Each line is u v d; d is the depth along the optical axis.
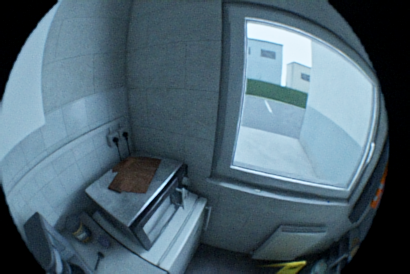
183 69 0.630
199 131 0.744
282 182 0.679
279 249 0.782
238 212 0.888
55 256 0.128
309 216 0.660
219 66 0.562
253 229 0.913
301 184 0.629
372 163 0.253
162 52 0.625
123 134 0.832
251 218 0.868
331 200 0.548
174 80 0.674
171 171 0.711
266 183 0.724
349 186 0.451
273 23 0.373
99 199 0.491
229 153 0.743
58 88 0.376
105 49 0.550
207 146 0.763
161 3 0.473
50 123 0.378
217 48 0.525
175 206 0.730
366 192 0.273
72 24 0.256
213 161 0.832
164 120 0.802
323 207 0.584
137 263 0.418
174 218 0.742
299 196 0.659
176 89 0.692
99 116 0.671
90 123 0.622
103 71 0.605
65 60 0.349
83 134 0.585
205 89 0.636
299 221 0.711
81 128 0.570
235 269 0.967
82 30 0.342
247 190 0.752
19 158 0.193
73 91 0.469
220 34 0.487
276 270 0.824
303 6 0.206
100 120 0.685
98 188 0.547
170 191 0.632
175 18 0.508
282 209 0.734
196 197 0.898
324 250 0.691
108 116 0.735
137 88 0.782
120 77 0.739
